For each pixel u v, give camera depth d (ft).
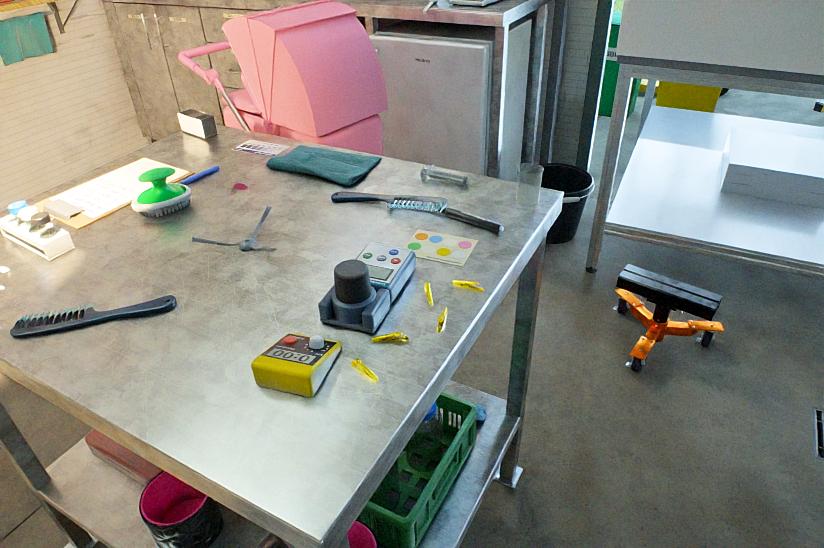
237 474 1.736
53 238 2.786
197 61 8.649
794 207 6.754
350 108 5.435
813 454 4.736
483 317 2.413
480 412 4.110
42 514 4.497
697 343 5.940
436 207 3.019
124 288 2.578
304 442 1.831
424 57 6.622
